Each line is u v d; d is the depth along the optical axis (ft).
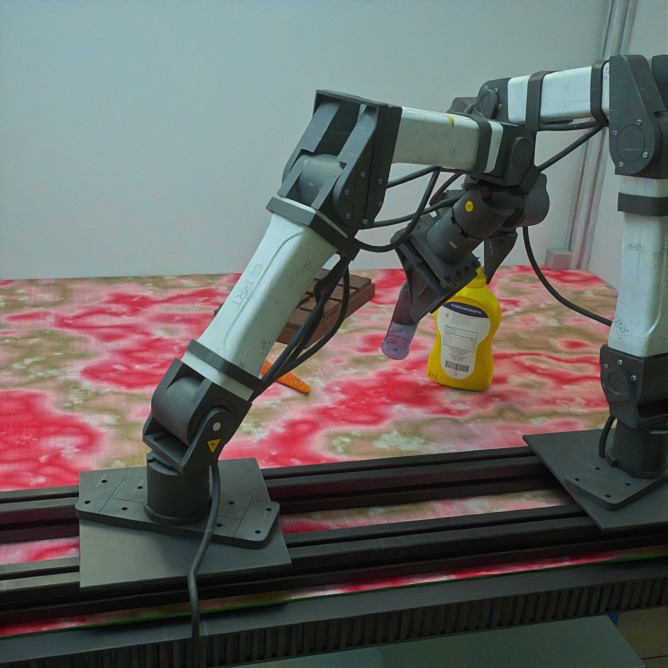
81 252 5.391
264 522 2.999
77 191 5.242
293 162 3.023
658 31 5.323
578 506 3.299
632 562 3.250
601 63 3.245
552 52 5.639
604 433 3.516
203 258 5.599
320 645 2.921
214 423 2.850
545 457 3.564
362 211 2.942
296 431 3.930
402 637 2.999
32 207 5.214
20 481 3.454
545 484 3.618
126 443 3.752
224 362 2.840
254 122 5.342
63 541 3.138
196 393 2.840
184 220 5.472
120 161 5.236
